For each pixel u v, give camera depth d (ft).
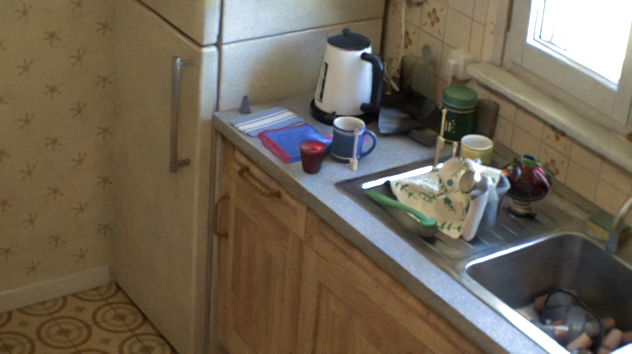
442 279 9.022
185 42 11.136
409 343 9.496
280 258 10.952
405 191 9.947
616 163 9.886
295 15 11.320
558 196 10.242
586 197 10.267
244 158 11.145
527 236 9.673
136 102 12.298
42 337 12.995
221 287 12.037
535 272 9.710
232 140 10.950
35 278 13.414
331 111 11.071
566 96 10.258
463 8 11.106
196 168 11.478
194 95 11.195
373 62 10.782
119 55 12.422
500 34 10.754
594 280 9.678
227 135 11.010
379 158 10.622
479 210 9.408
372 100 11.191
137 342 13.064
